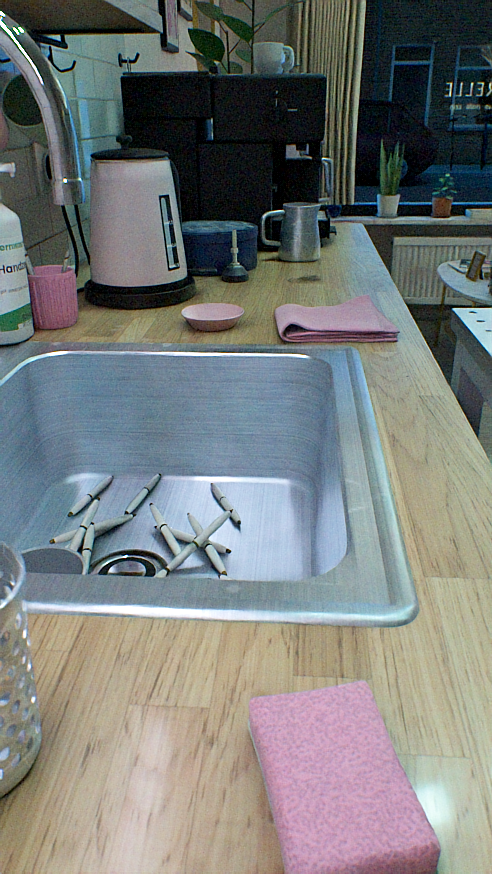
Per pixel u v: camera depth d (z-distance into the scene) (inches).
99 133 58.47
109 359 33.72
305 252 53.11
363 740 11.79
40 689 14.06
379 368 31.34
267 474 35.47
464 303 159.82
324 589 16.76
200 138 56.08
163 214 40.36
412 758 12.48
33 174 44.23
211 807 11.63
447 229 157.78
